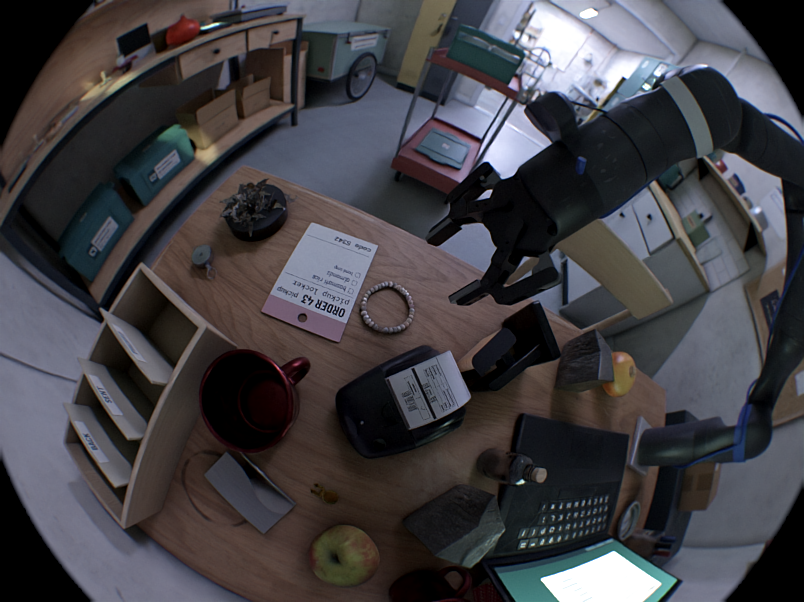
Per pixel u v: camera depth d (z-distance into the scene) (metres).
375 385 0.243
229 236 0.296
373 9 1.507
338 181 1.345
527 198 0.189
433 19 1.309
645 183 0.127
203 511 0.156
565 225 0.164
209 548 0.133
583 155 0.131
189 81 0.776
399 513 0.225
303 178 1.291
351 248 0.338
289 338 0.273
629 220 0.989
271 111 1.214
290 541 0.177
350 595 0.157
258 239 0.303
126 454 0.115
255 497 0.185
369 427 0.227
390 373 0.245
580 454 0.292
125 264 0.661
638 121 0.097
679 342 0.829
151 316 0.206
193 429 0.196
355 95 1.734
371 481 0.235
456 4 1.107
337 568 0.137
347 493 0.222
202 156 0.945
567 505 0.251
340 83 1.938
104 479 0.079
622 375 0.324
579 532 0.233
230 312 0.262
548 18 2.678
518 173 0.177
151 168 0.668
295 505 0.200
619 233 1.055
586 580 0.128
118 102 0.380
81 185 0.420
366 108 1.784
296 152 1.365
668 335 0.923
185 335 0.226
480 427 0.291
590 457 0.294
